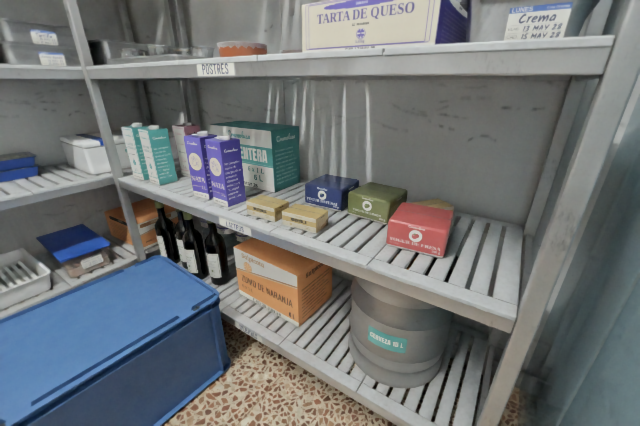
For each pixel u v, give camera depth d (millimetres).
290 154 1043
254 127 1004
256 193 1024
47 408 617
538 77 659
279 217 812
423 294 565
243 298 1113
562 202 392
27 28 941
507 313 487
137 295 914
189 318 860
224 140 836
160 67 777
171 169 1105
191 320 856
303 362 868
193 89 1343
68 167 1307
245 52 675
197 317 867
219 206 904
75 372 667
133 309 857
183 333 856
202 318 899
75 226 1425
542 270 433
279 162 1002
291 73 562
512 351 500
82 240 1296
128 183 1120
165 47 900
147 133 1009
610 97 334
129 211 1232
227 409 908
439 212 697
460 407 740
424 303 669
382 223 794
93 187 1158
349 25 532
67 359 699
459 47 399
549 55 354
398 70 454
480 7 411
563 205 393
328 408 914
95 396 696
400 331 709
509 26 401
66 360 696
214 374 1001
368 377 815
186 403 910
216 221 875
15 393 619
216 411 901
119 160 1157
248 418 884
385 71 465
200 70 696
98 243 1273
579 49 338
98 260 1268
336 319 1017
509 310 493
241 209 882
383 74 469
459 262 627
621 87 326
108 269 1277
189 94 1343
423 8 458
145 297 906
